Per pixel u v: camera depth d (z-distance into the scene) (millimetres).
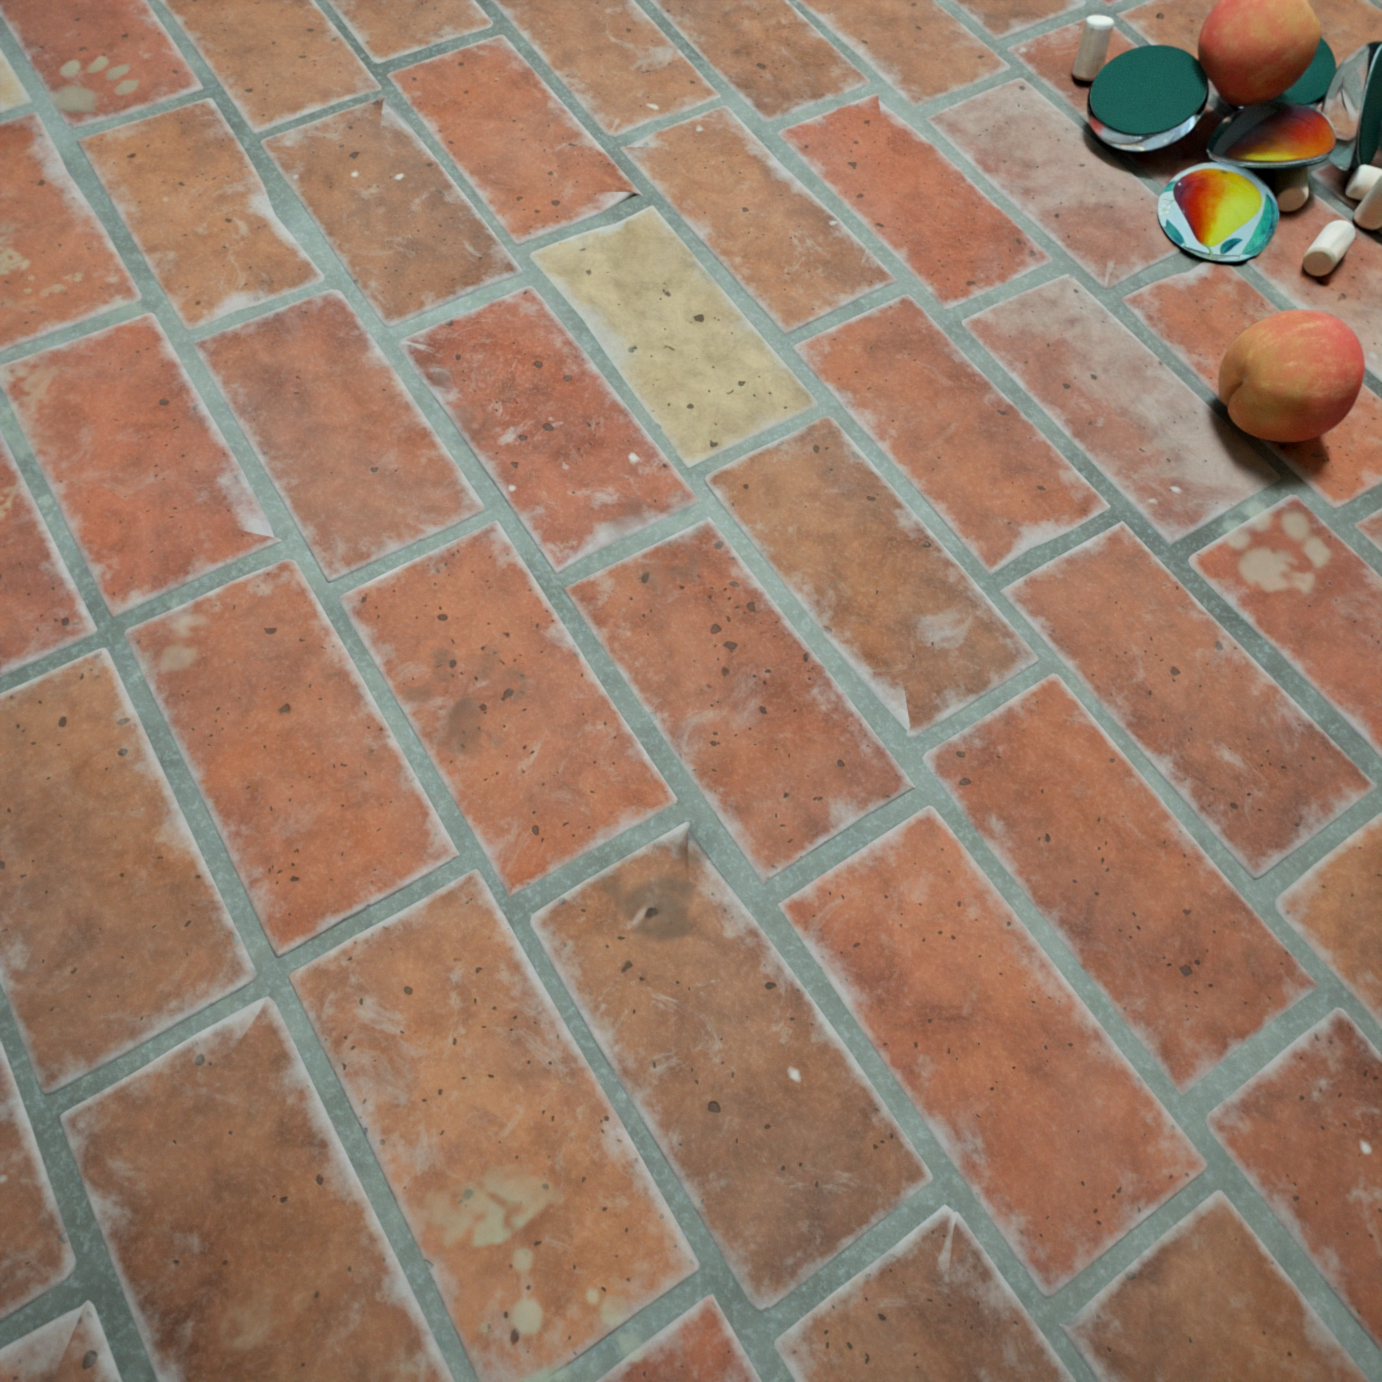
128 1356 472
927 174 833
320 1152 509
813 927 570
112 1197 496
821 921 571
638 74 865
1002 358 754
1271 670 657
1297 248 819
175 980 540
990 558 679
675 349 741
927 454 713
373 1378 471
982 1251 507
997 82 889
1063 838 600
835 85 873
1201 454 725
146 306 733
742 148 833
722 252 783
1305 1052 556
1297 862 603
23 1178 498
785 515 684
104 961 542
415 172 802
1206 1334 496
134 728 597
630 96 853
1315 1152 534
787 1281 497
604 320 749
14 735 592
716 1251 502
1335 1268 512
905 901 579
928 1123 531
